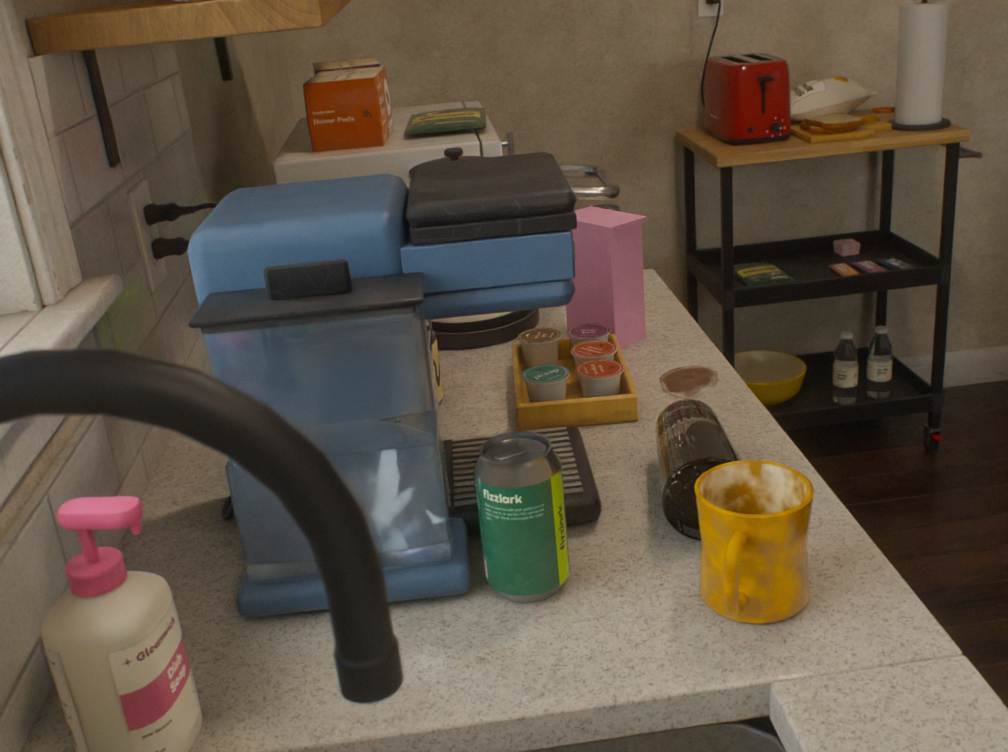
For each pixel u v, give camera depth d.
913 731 0.638
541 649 0.742
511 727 0.683
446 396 1.179
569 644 0.745
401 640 0.766
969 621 2.136
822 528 0.858
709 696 0.691
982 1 2.784
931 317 3.108
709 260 2.919
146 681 0.629
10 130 0.797
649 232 2.920
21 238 0.821
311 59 2.658
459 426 1.101
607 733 0.694
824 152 2.453
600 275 1.245
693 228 2.867
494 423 1.101
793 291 2.587
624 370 1.128
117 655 0.614
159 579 0.657
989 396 3.098
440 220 0.771
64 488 0.819
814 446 2.900
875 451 2.843
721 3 2.709
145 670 0.627
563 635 0.755
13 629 0.700
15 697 0.691
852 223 2.974
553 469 0.764
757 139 2.509
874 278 2.597
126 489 0.968
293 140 1.654
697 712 0.695
